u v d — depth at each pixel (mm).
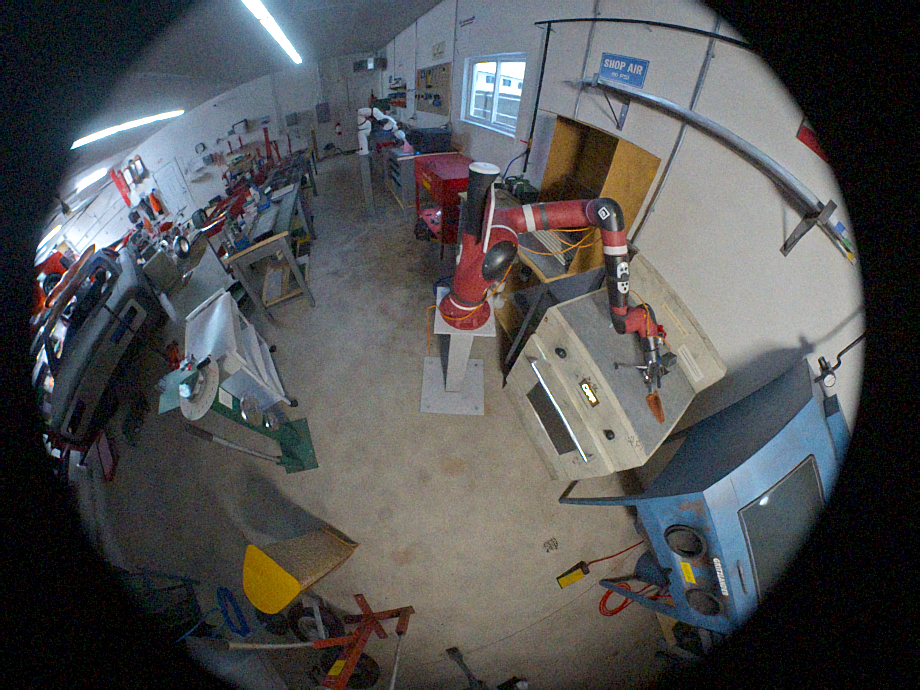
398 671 416
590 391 832
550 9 447
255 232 1341
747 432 317
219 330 988
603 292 1042
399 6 983
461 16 950
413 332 1968
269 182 2293
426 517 1209
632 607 585
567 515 1185
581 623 613
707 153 402
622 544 971
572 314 949
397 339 1925
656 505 501
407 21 1460
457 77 1628
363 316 2036
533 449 1479
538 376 1043
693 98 298
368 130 2021
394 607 786
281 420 1474
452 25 1117
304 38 1275
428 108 2445
